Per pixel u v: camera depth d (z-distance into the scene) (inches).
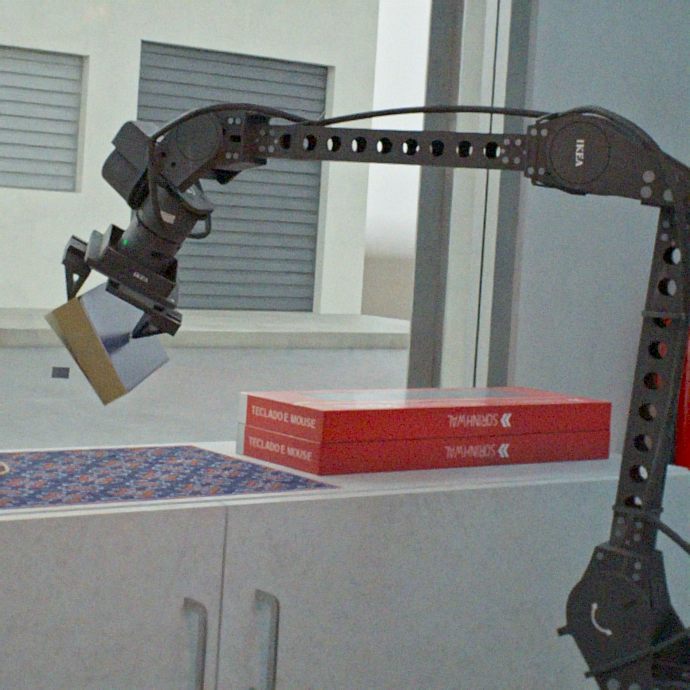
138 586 57.83
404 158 58.08
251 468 68.35
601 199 91.14
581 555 71.63
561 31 88.54
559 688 71.23
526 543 69.52
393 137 58.31
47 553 55.54
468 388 80.81
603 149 53.24
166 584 58.54
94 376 62.68
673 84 94.30
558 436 76.27
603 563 53.44
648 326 53.41
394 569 65.08
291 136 60.44
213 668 59.98
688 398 89.38
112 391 62.64
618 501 53.84
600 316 91.60
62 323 62.63
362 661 64.32
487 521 68.05
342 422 68.15
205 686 59.81
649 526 53.43
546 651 70.61
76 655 56.44
